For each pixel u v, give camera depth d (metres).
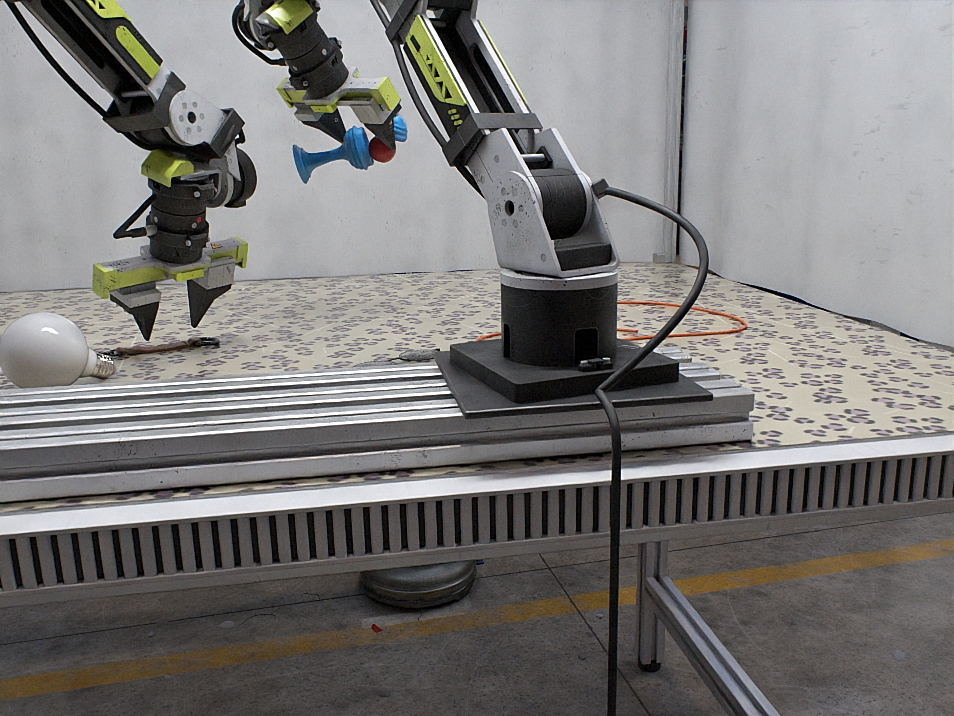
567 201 0.668
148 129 0.877
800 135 1.216
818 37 1.152
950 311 0.943
